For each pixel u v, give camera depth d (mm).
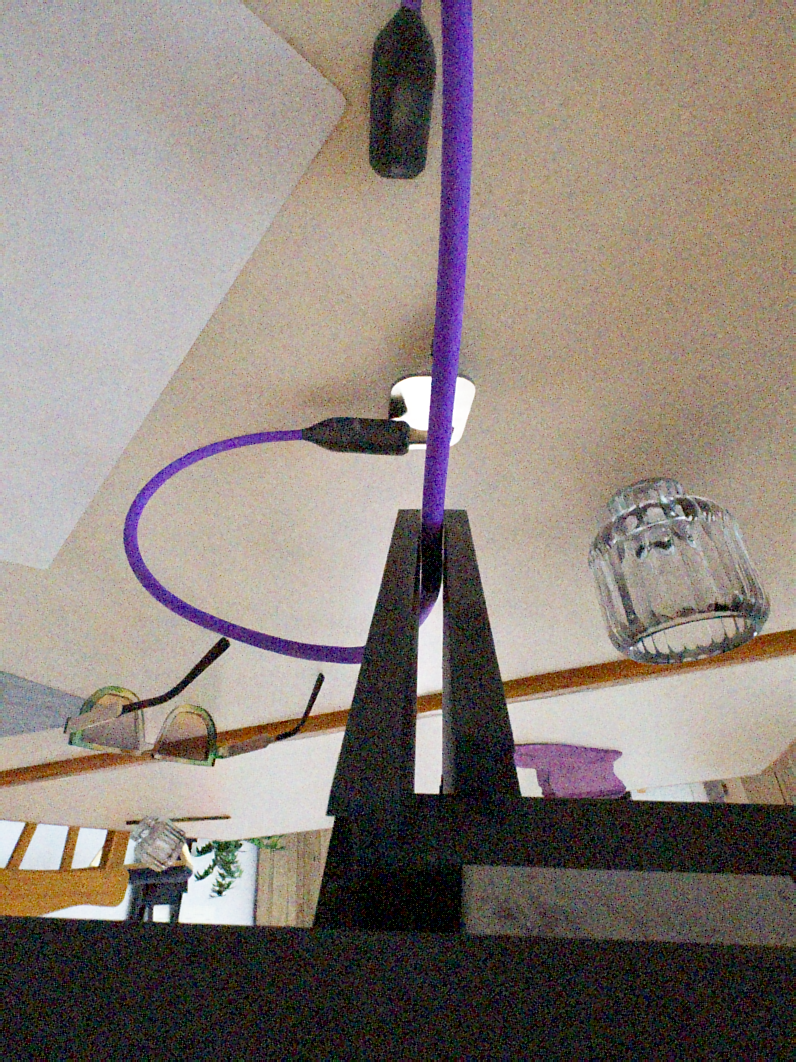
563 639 462
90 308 184
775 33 137
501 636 447
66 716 534
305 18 128
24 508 268
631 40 136
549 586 379
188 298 184
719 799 1575
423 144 140
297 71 136
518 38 134
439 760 769
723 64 141
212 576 336
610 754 791
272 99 140
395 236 172
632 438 258
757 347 219
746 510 317
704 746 822
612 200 168
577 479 282
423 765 789
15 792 744
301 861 4049
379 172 144
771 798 1526
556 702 570
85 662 430
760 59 141
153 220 162
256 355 205
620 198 167
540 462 268
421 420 230
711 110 150
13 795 759
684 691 570
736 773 1070
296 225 167
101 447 238
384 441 222
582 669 532
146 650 420
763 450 273
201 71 135
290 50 133
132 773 700
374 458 257
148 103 139
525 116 148
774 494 306
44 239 165
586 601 404
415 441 248
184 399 220
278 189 158
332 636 423
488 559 343
